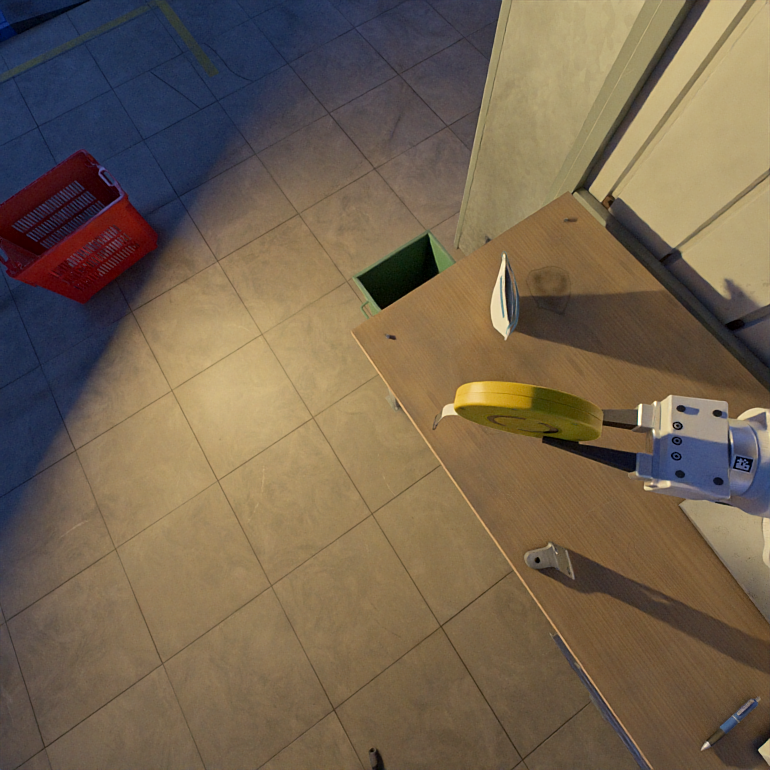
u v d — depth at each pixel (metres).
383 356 0.813
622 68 0.716
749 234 0.724
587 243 0.865
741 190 0.695
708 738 0.608
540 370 0.789
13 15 2.311
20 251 1.651
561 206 0.895
